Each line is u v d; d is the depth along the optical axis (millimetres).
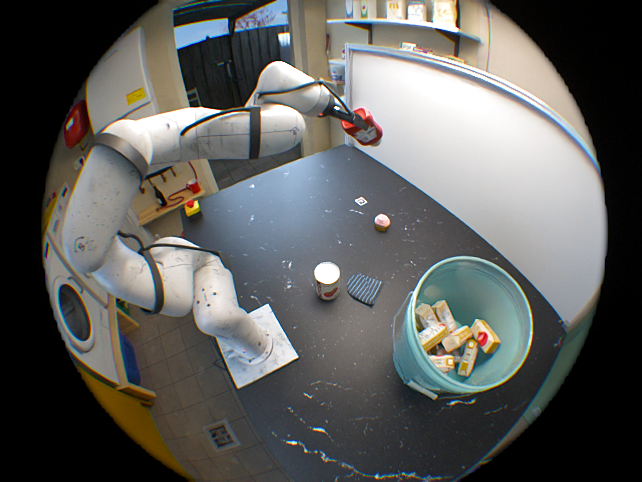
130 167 194
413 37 997
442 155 907
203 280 434
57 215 755
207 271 449
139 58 742
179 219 1900
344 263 845
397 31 1052
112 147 166
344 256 866
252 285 795
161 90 1180
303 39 1528
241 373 578
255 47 3697
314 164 1301
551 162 487
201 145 304
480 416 432
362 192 1113
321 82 404
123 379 853
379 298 744
